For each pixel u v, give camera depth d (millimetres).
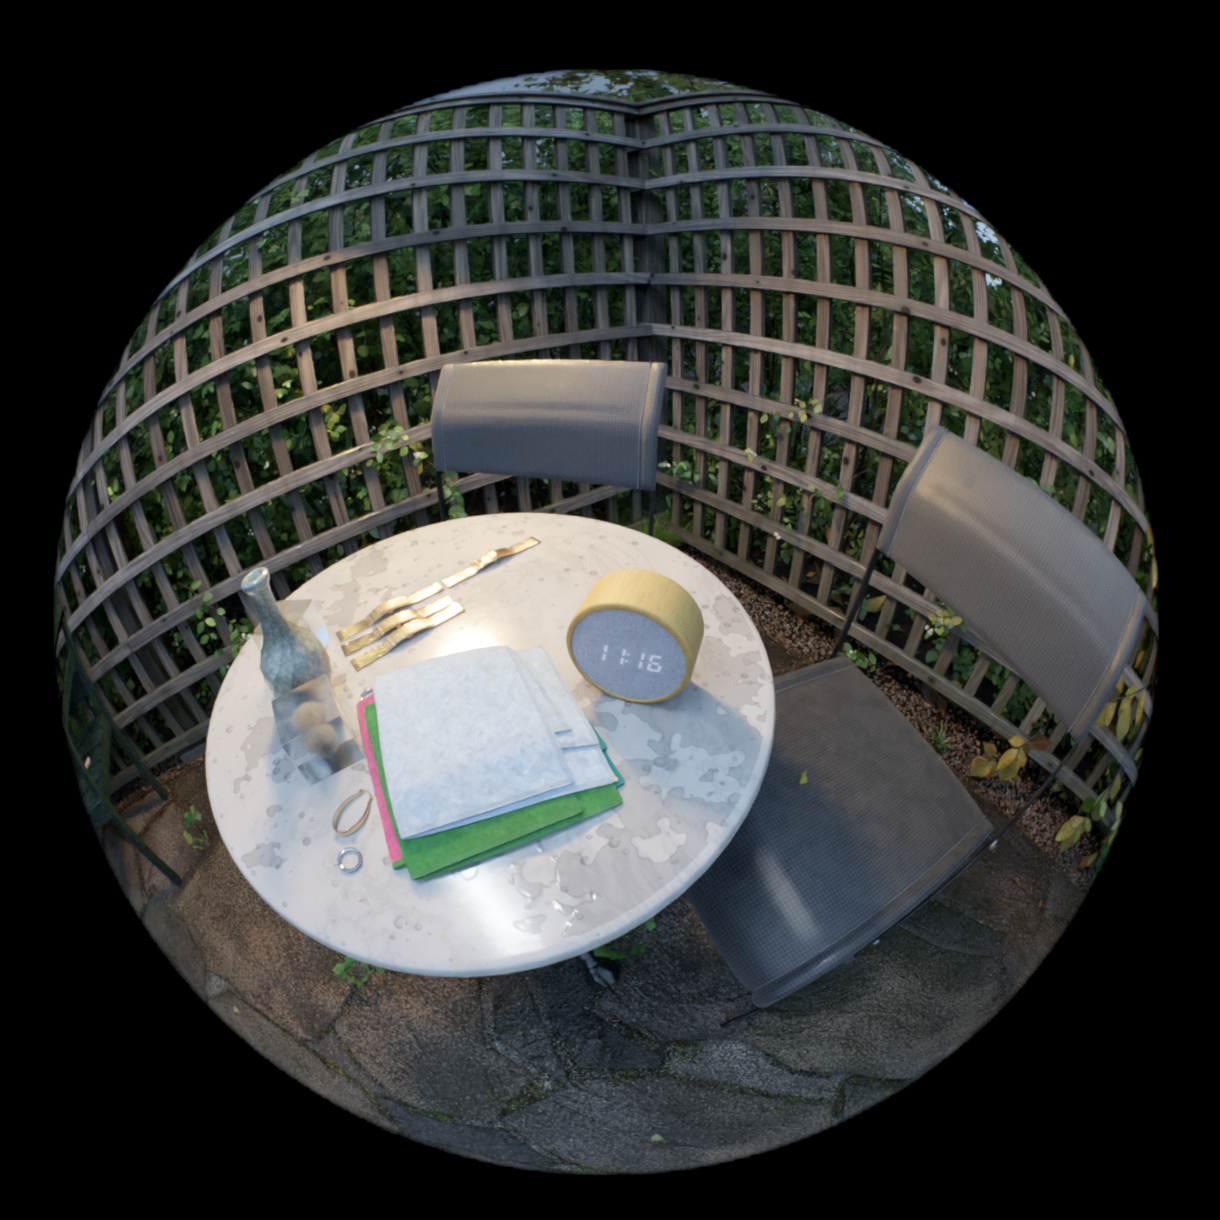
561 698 437
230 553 1095
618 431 841
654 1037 718
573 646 433
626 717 440
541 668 468
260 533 1137
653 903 308
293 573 1541
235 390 1522
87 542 692
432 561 648
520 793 357
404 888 310
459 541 686
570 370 848
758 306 1225
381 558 662
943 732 1262
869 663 1424
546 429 880
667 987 809
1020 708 1113
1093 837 779
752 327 1283
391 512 1358
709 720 434
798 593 1594
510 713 401
